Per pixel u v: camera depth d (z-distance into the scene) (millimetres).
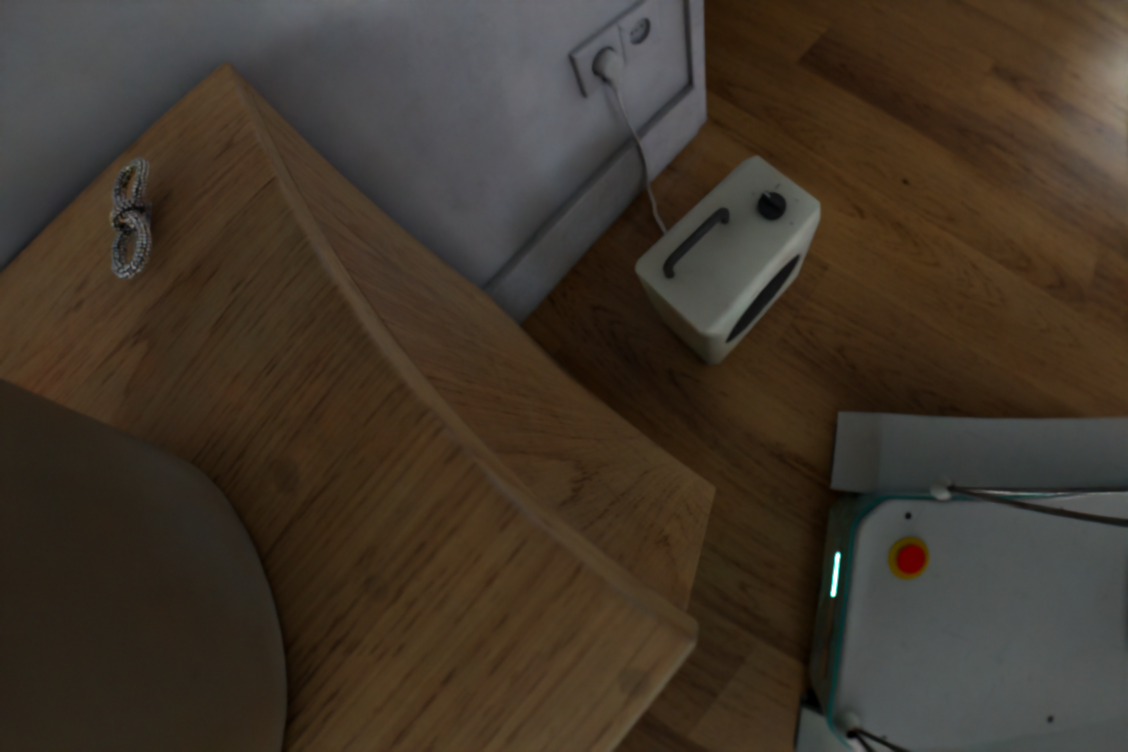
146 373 96
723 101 1006
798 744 333
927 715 299
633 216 837
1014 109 1092
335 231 183
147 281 115
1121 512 425
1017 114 1084
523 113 516
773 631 490
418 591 89
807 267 818
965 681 320
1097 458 519
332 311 132
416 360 148
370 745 58
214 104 172
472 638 85
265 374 112
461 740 67
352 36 287
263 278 131
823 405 689
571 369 675
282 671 60
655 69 724
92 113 130
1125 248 900
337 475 102
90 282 105
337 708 62
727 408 673
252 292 127
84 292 102
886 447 524
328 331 127
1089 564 390
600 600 100
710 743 384
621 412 649
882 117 1027
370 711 64
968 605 370
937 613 366
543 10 462
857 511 447
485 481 113
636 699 84
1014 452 525
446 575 94
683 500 292
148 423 87
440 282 340
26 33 89
